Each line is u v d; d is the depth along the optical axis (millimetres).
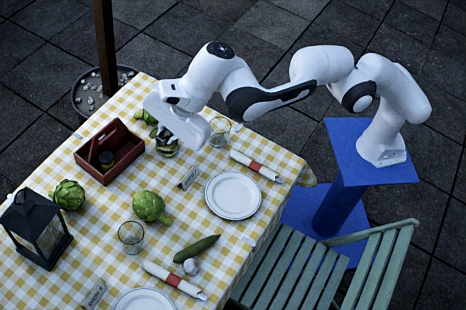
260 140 1643
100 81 2273
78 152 1445
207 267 1331
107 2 1771
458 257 2322
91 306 1193
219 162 1562
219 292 1288
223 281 1310
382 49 3311
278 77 2943
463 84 3234
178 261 1297
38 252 1148
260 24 3261
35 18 2998
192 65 1047
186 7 3268
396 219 2416
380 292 1293
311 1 3553
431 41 3502
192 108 1097
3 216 1104
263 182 1539
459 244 2373
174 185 1483
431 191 2568
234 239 1399
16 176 2239
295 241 1751
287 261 1696
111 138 1443
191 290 1256
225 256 1361
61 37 2908
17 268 1232
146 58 2884
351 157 1742
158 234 1372
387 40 3394
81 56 2821
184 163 1540
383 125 1600
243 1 3412
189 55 2961
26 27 2931
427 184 2595
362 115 2851
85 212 1377
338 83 1281
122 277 1273
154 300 1239
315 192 2433
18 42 2832
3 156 2297
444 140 2836
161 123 1176
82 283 1242
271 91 1082
